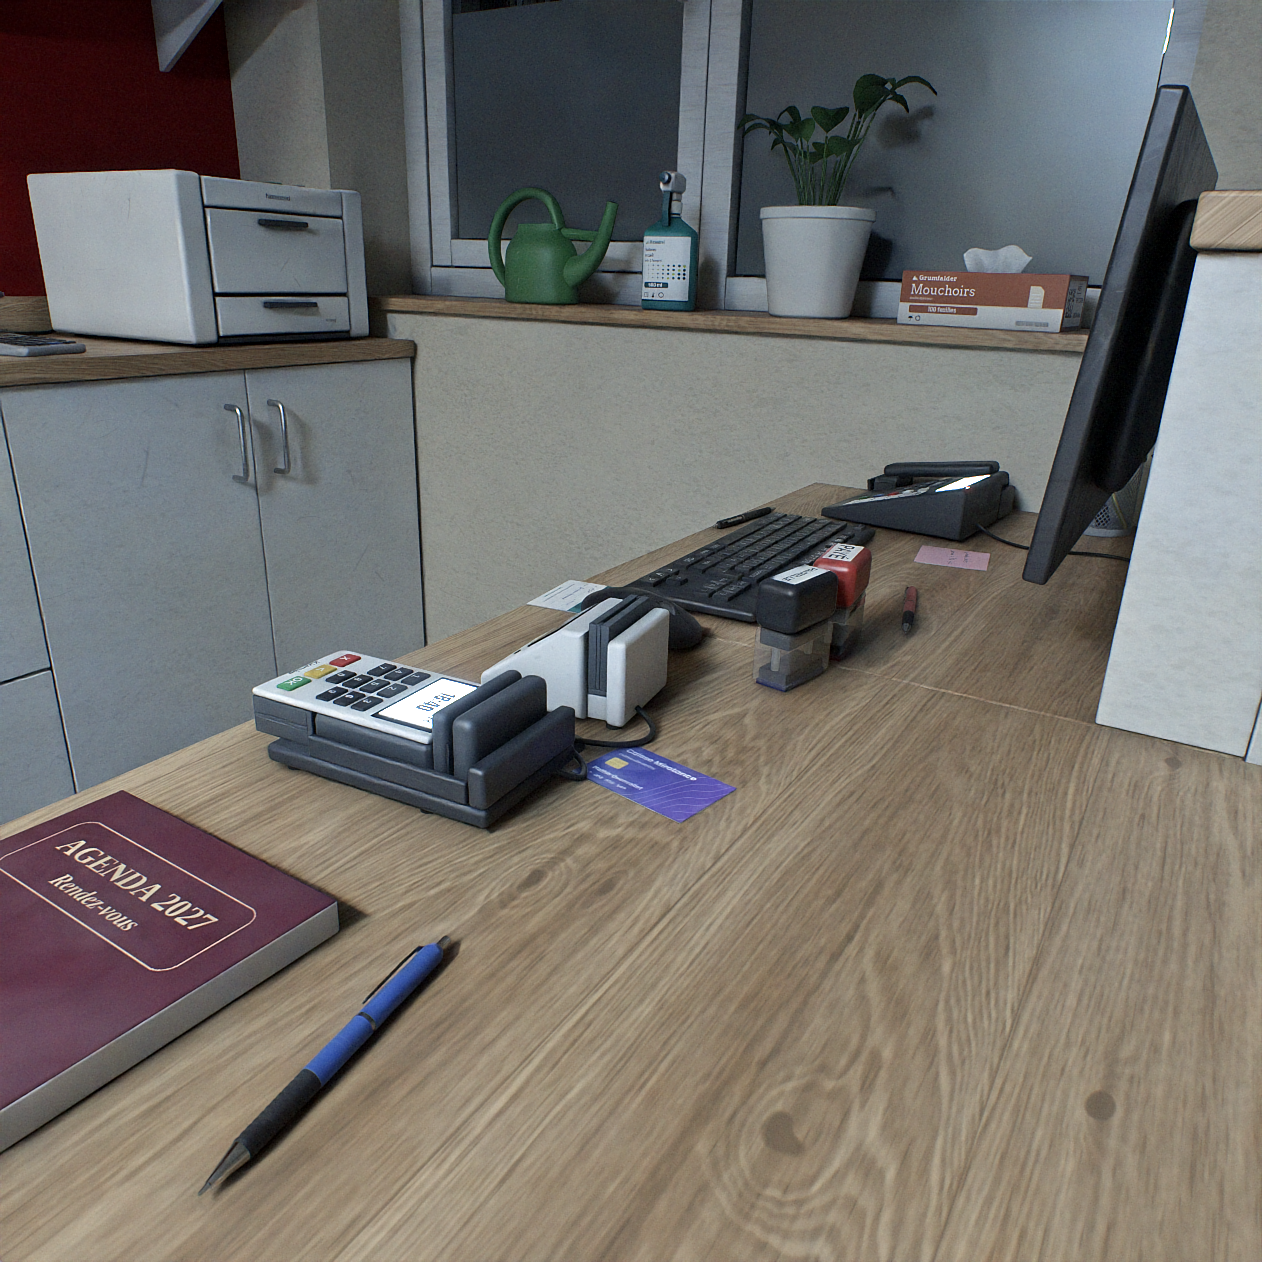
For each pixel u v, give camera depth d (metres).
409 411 1.830
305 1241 0.302
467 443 1.808
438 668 0.738
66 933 0.408
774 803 0.563
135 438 1.380
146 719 1.489
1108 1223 0.316
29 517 1.278
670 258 1.530
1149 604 0.638
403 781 0.534
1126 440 0.730
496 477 1.796
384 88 1.860
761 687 0.723
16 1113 0.329
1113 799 0.580
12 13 1.524
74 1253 0.296
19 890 0.435
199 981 0.384
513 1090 0.360
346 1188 0.320
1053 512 0.677
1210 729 0.641
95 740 1.424
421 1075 0.365
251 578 1.601
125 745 1.467
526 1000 0.405
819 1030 0.394
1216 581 0.614
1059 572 1.040
